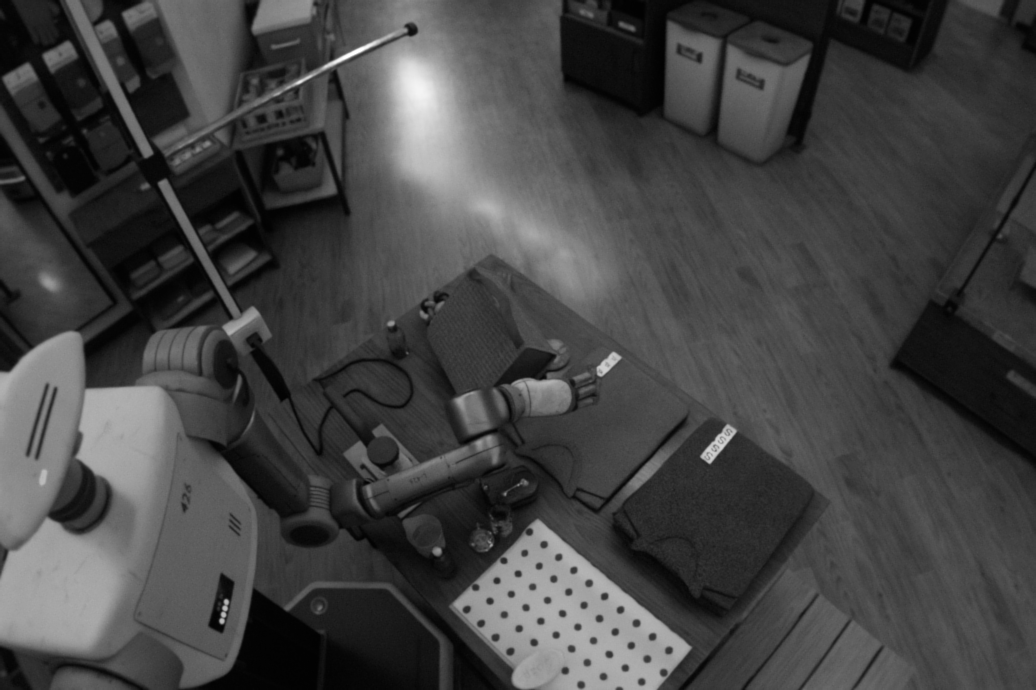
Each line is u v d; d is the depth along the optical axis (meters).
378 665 1.479
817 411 2.135
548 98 3.433
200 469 0.700
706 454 1.137
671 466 1.129
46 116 1.753
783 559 1.060
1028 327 1.756
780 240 2.660
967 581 1.706
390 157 3.176
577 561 1.070
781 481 1.090
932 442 2.018
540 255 2.674
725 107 2.902
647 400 1.267
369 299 2.581
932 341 1.985
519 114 3.346
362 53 1.024
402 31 1.055
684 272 2.572
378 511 1.037
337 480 1.212
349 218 2.902
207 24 2.365
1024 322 1.766
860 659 1.232
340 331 2.487
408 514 1.163
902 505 1.890
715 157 3.035
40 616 0.502
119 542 0.551
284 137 2.517
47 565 0.535
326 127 3.176
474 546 1.106
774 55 2.514
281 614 1.292
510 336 1.165
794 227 2.706
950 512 1.854
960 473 1.934
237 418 0.823
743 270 2.562
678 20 2.760
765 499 1.076
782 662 1.251
